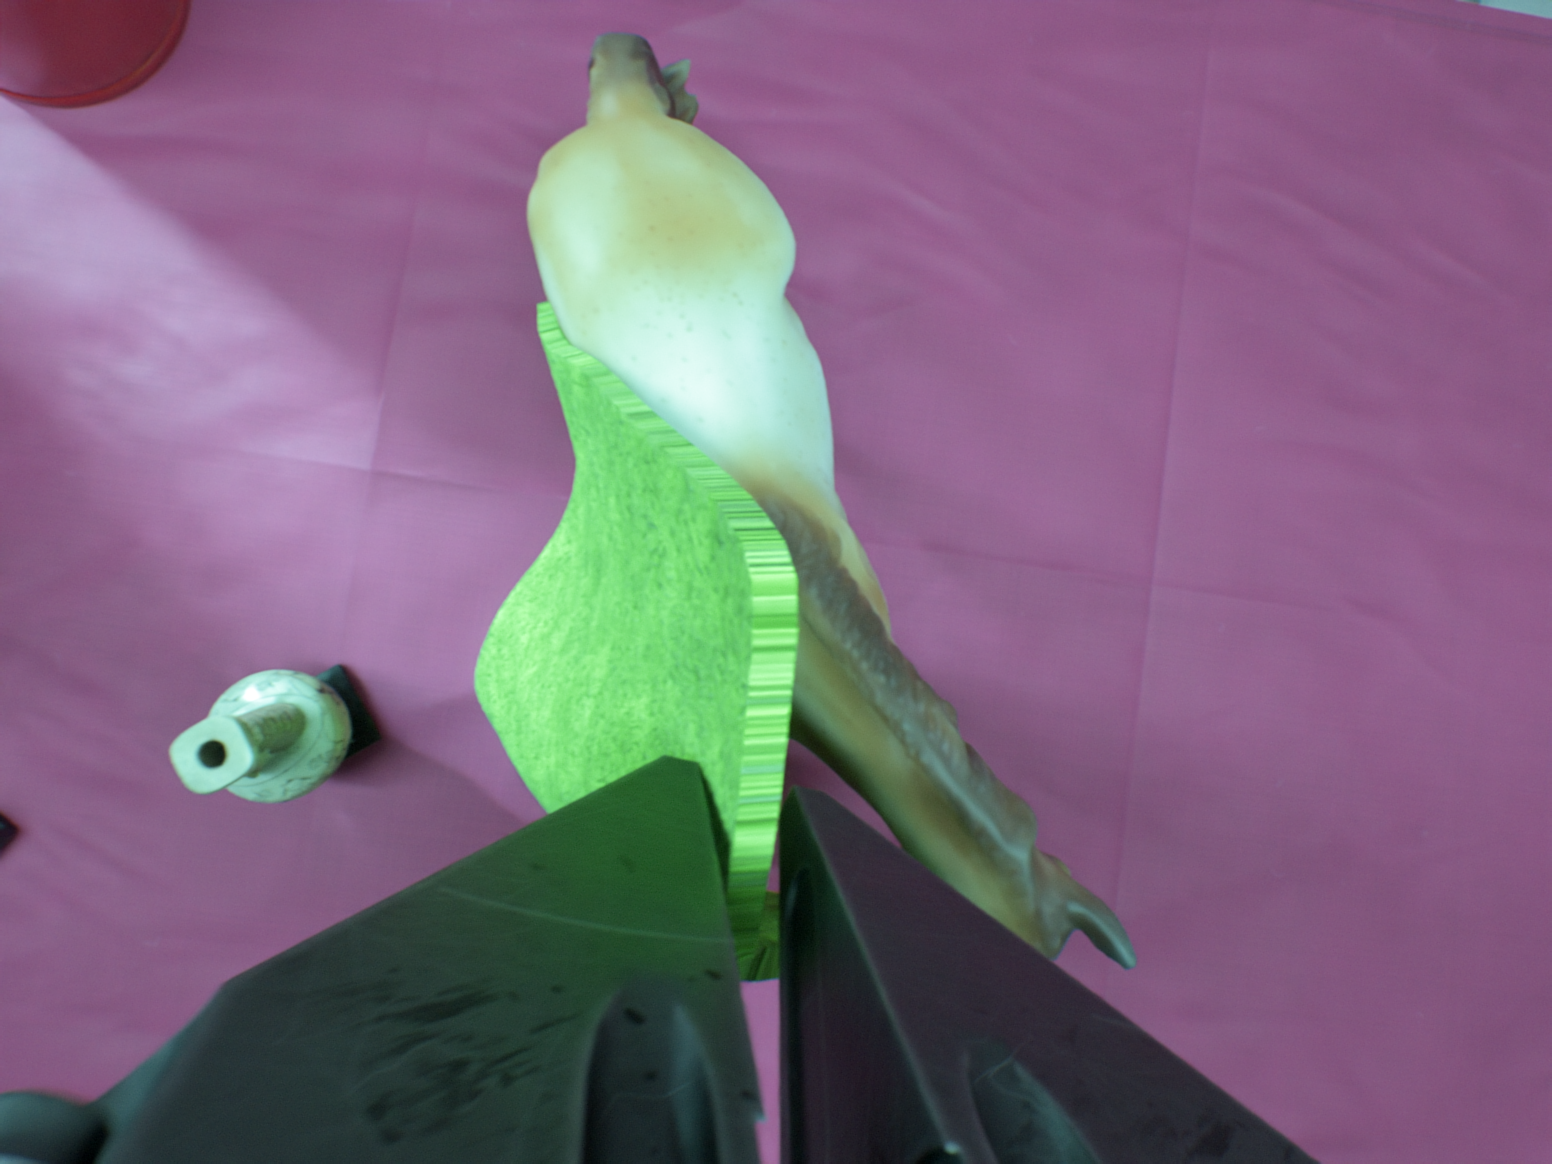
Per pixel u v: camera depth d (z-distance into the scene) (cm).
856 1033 6.8
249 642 27.2
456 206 28.4
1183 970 28.7
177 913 26.6
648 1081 5.4
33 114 27.6
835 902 8.0
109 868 26.5
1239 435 29.8
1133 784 28.9
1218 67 30.6
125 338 27.4
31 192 27.5
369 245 28.1
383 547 27.6
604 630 15.7
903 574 28.7
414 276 28.2
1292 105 30.7
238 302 27.7
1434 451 30.3
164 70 28.0
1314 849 29.2
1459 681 29.9
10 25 23.7
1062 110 30.1
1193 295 30.0
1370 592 29.9
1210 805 29.0
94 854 26.5
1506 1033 29.3
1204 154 30.3
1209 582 29.5
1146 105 30.3
